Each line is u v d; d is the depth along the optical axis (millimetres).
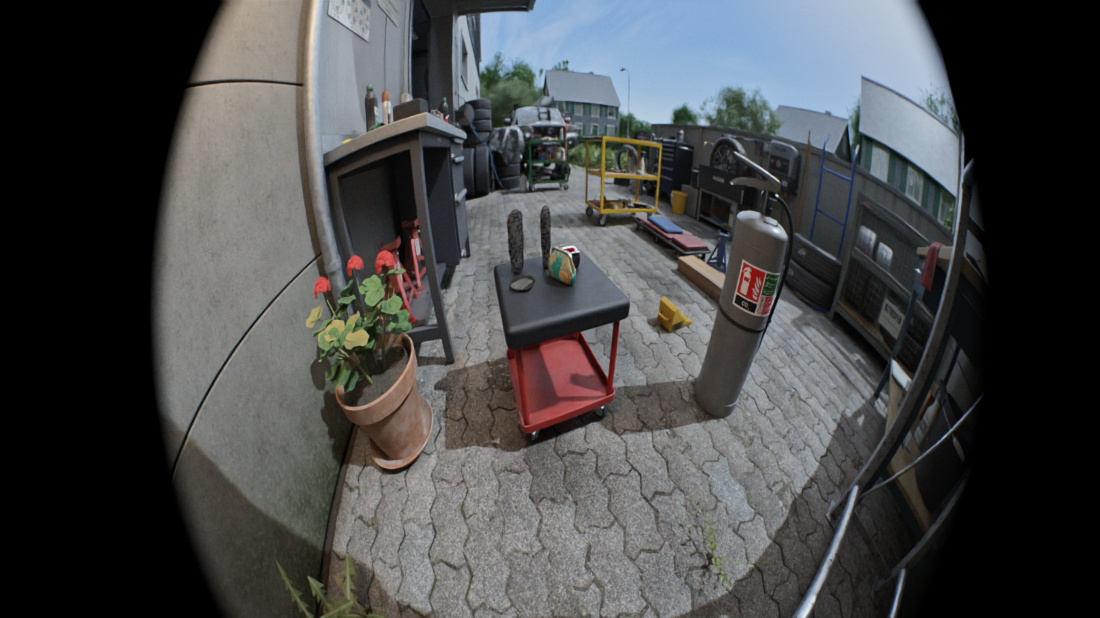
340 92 559
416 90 5091
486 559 500
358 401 537
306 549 259
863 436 526
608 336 1239
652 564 492
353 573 300
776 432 727
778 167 2000
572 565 507
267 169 256
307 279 513
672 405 901
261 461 197
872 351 950
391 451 626
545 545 546
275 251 339
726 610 347
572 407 800
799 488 524
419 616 340
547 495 657
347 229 684
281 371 350
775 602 302
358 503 508
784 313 1409
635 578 471
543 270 789
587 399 826
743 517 529
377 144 612
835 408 716
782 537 431
